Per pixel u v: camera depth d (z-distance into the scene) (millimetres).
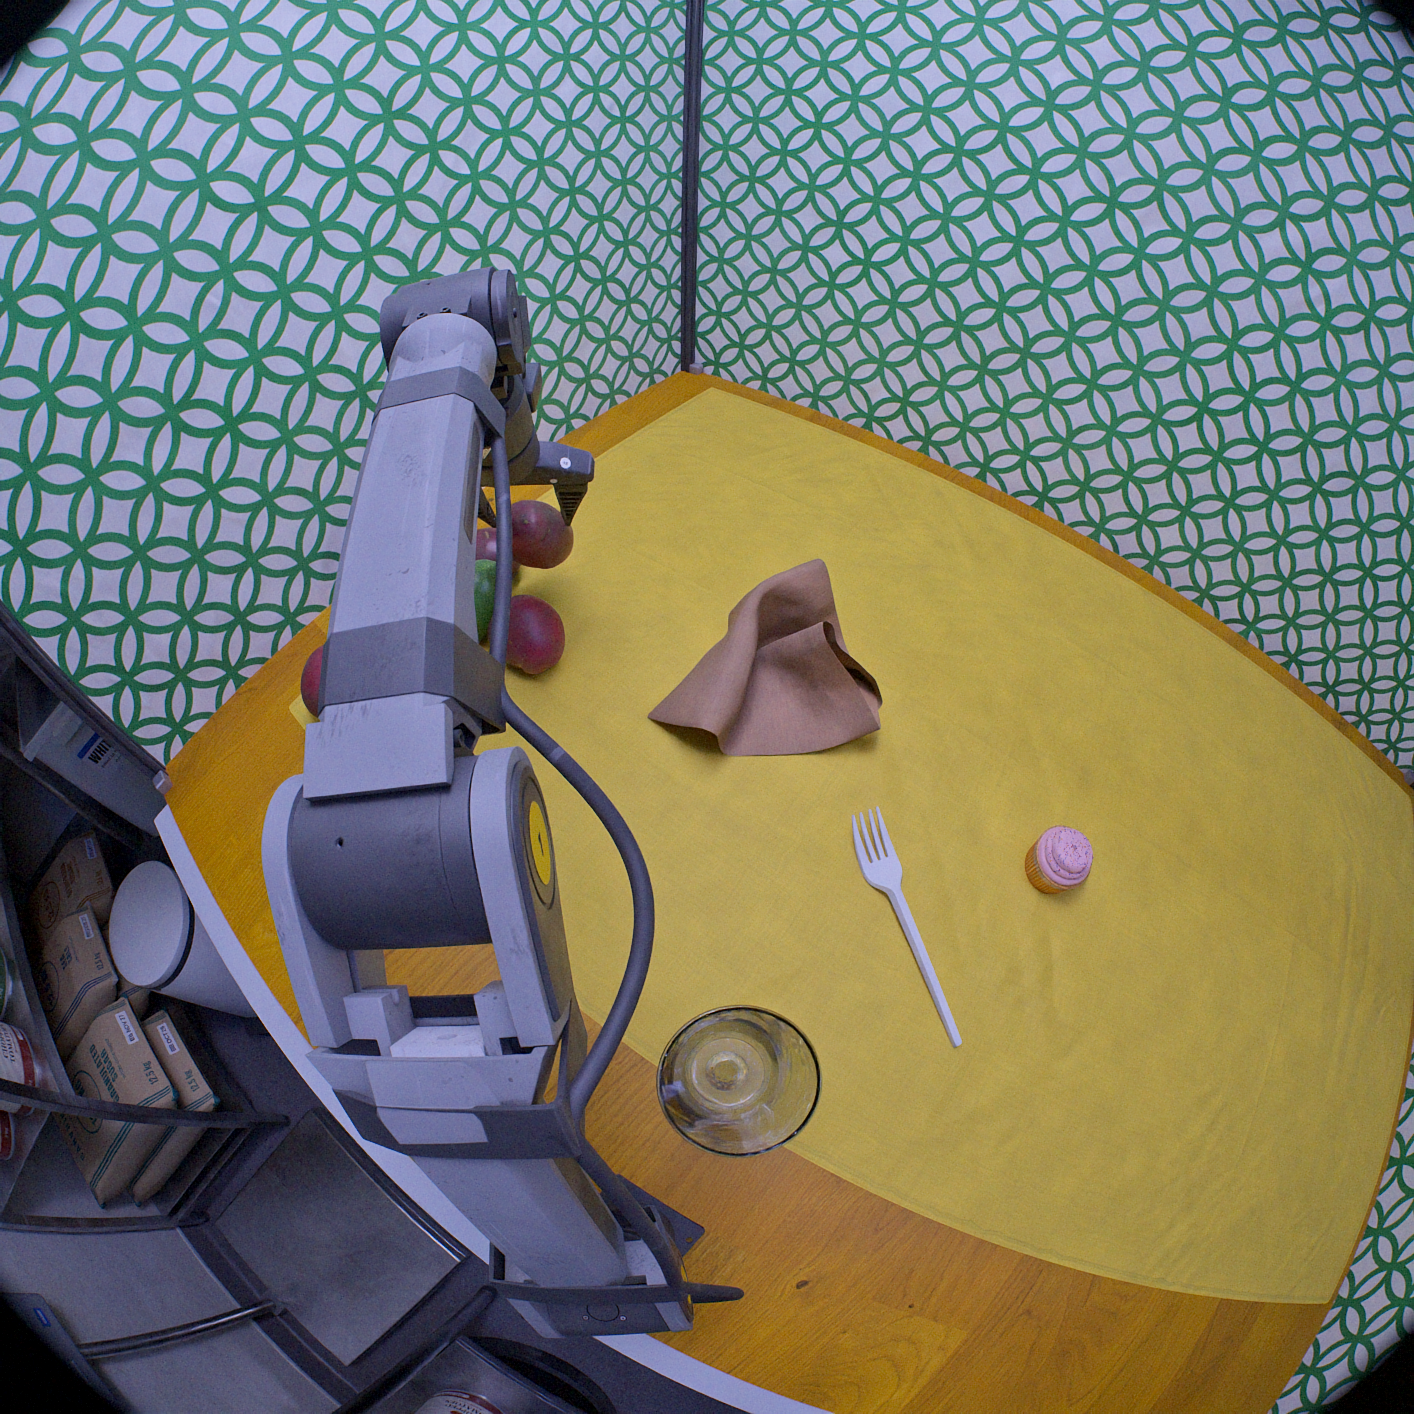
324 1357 431
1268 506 539
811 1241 297
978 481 833
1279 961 396
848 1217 309
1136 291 489
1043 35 298
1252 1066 334
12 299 127
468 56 330
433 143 389
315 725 148
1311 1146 254
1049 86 353
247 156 245
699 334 940
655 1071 379
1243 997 381
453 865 140
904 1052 389
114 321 237
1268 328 397
